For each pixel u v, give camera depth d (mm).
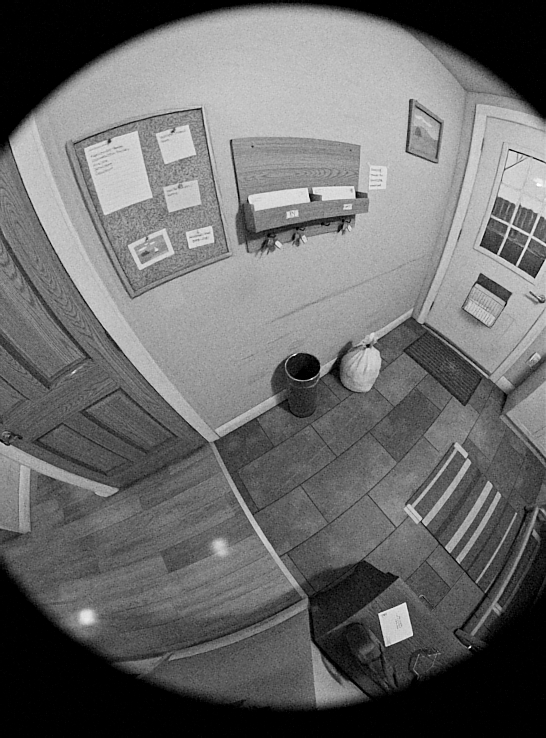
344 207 689
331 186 670
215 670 261
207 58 197
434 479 1064
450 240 1332
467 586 546
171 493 1132
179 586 731
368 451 1269
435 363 1680
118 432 854
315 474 1208
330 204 651
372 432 1354
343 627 371
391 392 1546
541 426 869
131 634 426
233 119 367
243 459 1297
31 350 404
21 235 235
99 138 225
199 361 899
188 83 237
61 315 430
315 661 246
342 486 1140
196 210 503
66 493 1009
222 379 1061
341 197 712
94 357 580
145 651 363
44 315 395
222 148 419
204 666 289
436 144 718
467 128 652
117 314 543
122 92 175
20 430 459
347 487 1132
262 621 613
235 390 1182
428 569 704
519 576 422
